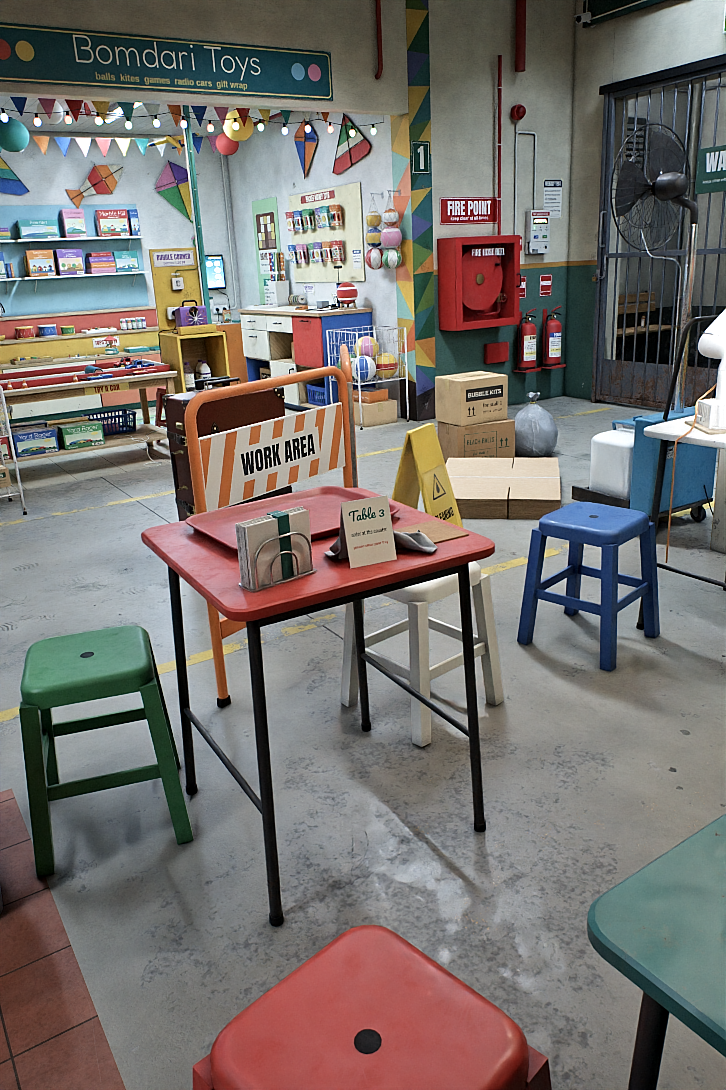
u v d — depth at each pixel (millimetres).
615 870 1791
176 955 1631
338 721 2430
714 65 5652
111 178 8168
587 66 6632
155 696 1842
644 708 2411
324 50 5607
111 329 8102
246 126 6381
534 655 2763
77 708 2583
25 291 8024
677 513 4135
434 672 2282
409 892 1760
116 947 1658
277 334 7715
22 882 1851
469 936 1638
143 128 7912
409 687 2081
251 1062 910
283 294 8090
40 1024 1496
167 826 2011
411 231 6336
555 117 6779
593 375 7161
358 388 6912
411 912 1706
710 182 5877
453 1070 891
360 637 2257
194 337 5687
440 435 5364
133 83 5021
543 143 6782
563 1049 1396
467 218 6569
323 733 2373
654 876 778
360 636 2255
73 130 7814
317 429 2680
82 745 2378
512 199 6759
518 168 6712
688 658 2688
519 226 6868
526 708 2445
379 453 5762
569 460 5291
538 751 2232
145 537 1863
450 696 2535
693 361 9338
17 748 2381
